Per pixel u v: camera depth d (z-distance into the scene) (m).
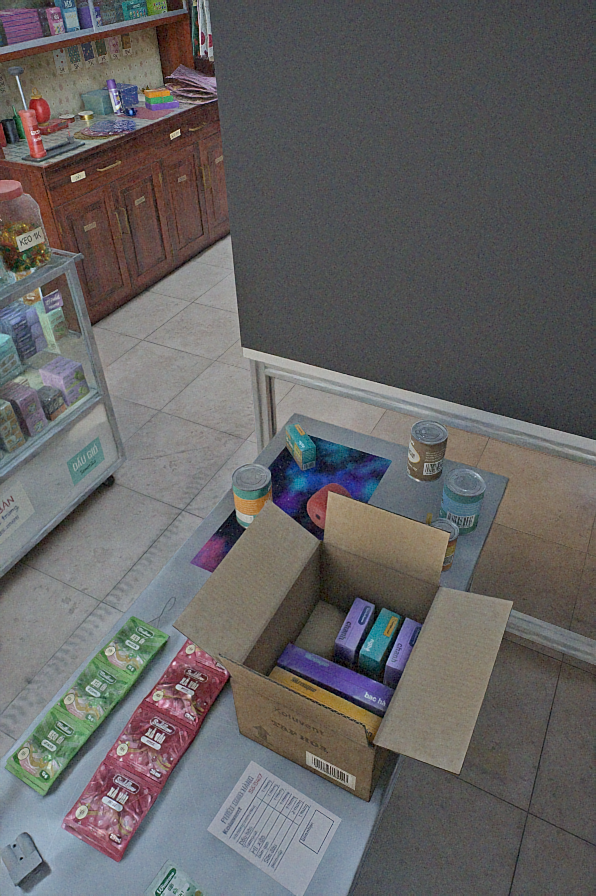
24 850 0.820
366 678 0.951
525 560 2.125
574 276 1.073
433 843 1.494
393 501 1.302
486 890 1.421
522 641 1.894
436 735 0.753
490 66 0.950
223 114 1.198
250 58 1.111
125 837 0.833
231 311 3.487
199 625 0.856
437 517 1.265
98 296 3.308
